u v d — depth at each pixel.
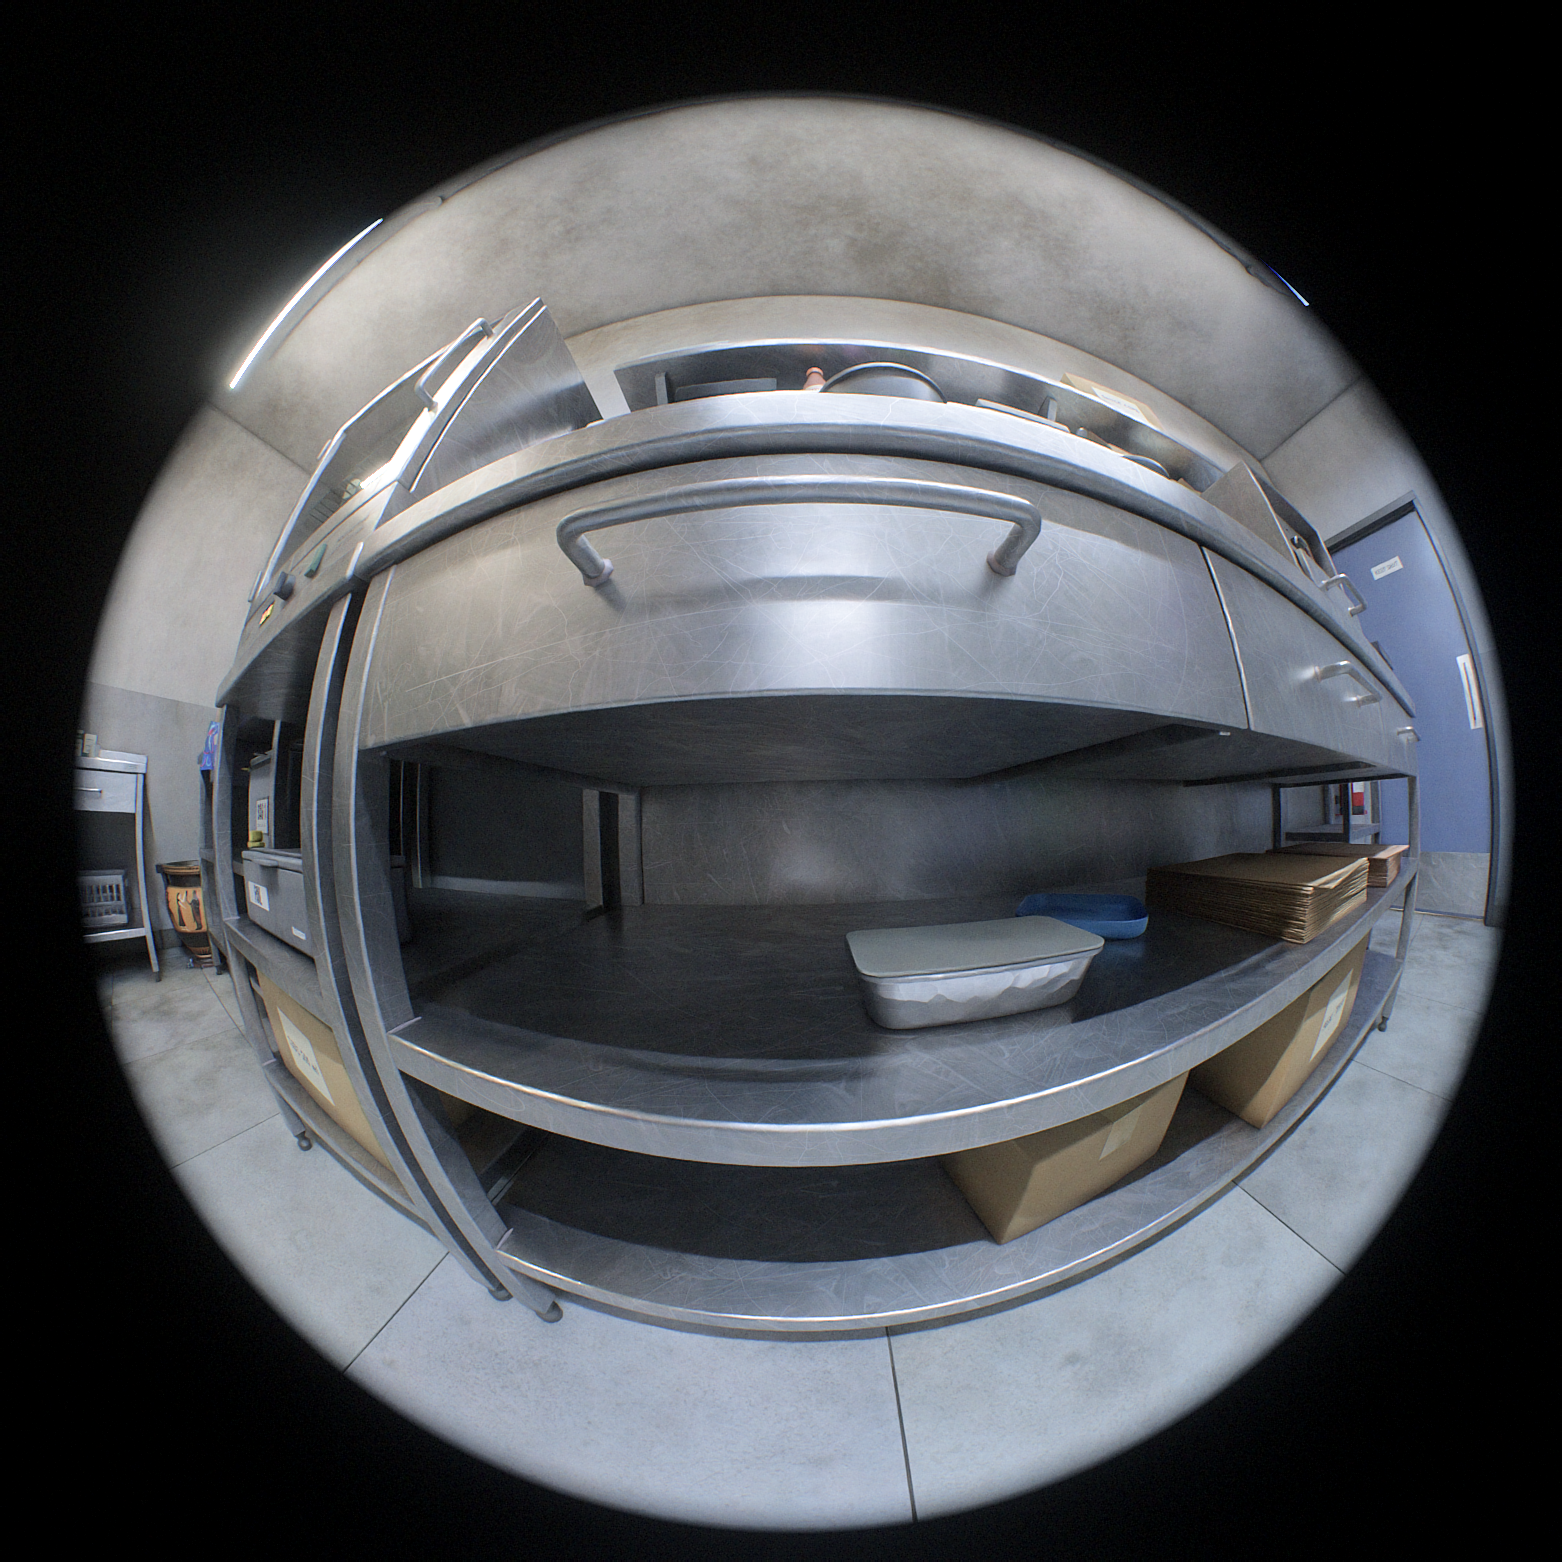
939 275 0.615
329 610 0.182
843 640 0.164
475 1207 0.175
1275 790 0.695
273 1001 0.212
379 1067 0.165
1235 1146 0.173
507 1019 0.240
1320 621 0.154
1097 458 0.147
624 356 0.821
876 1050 0.234
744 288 0.766
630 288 0.657
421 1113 0.172
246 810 0.661
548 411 0.371
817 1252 0.237
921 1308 0.155
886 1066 0.214
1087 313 0.542
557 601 0.167
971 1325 0.184
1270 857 0.368
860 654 0.163
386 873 0.200
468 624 0.169
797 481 0.119
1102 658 0.161
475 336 0.204
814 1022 0.279
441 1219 0.166
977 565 0.163
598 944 0.460
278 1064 0.206
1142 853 0.707
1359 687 0.150
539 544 0.169
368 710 0.170
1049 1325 0.142
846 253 0.564
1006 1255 0.192
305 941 0.213
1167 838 0.706
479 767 0.305
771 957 0.435
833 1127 0.162
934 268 0.580
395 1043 0.167
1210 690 0.159
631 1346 0.159
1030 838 0.715
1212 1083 0.279
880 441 0.160
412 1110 0.165
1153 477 0.146
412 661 0.170
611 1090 0.181
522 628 0.168
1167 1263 0.140
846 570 0.164
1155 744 0.254
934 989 0.244
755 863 0.726
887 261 0.586
